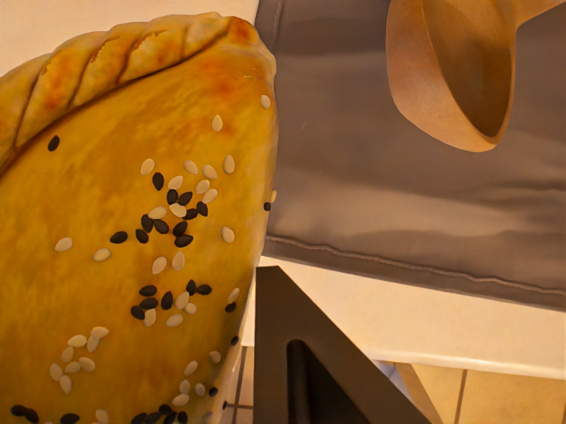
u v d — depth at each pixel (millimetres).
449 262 344
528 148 340
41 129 121
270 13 325
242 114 119
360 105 333
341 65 330
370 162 336
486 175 341
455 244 344
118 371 111
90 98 122
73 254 111
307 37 328
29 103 119
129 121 115
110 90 125
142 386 112
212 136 115
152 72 124
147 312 111
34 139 122
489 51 316
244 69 122
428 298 347
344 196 337
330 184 336
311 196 336
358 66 331
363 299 345
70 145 116
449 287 346
